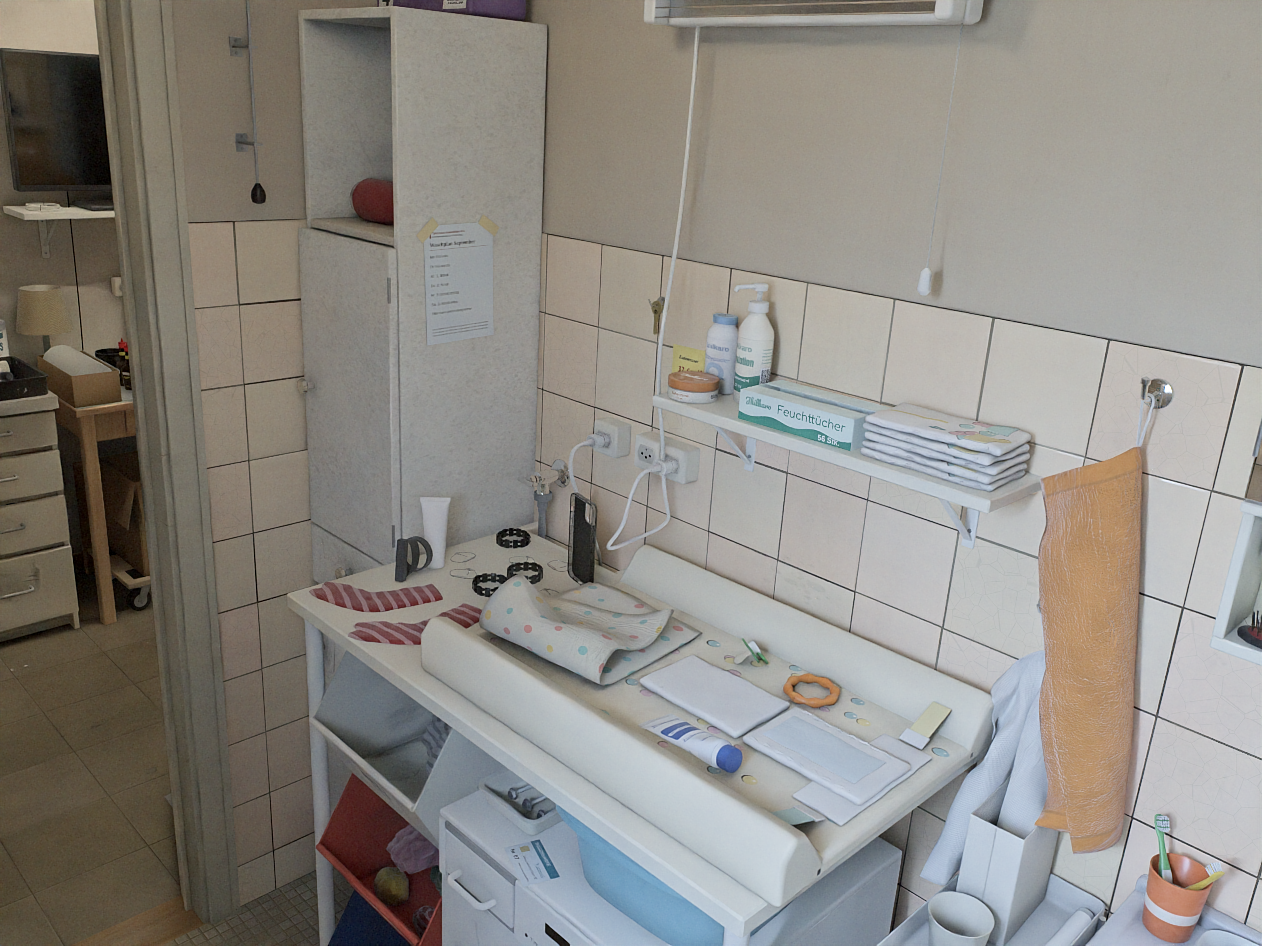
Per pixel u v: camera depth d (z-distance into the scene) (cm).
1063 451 138.0
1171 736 134.8
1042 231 135.1
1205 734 131.7
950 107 134.3
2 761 280.1
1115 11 124.1
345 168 203.6
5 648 334.7
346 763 193.5
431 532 192.7
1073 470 132.0
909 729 145.4
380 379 190.3
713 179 171.7
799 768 135.6
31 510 327.5
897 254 150.4
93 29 348.8
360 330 192.0
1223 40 116.8
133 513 354.9
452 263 190.1
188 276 188.8
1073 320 134.4
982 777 146.3
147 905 234.3
